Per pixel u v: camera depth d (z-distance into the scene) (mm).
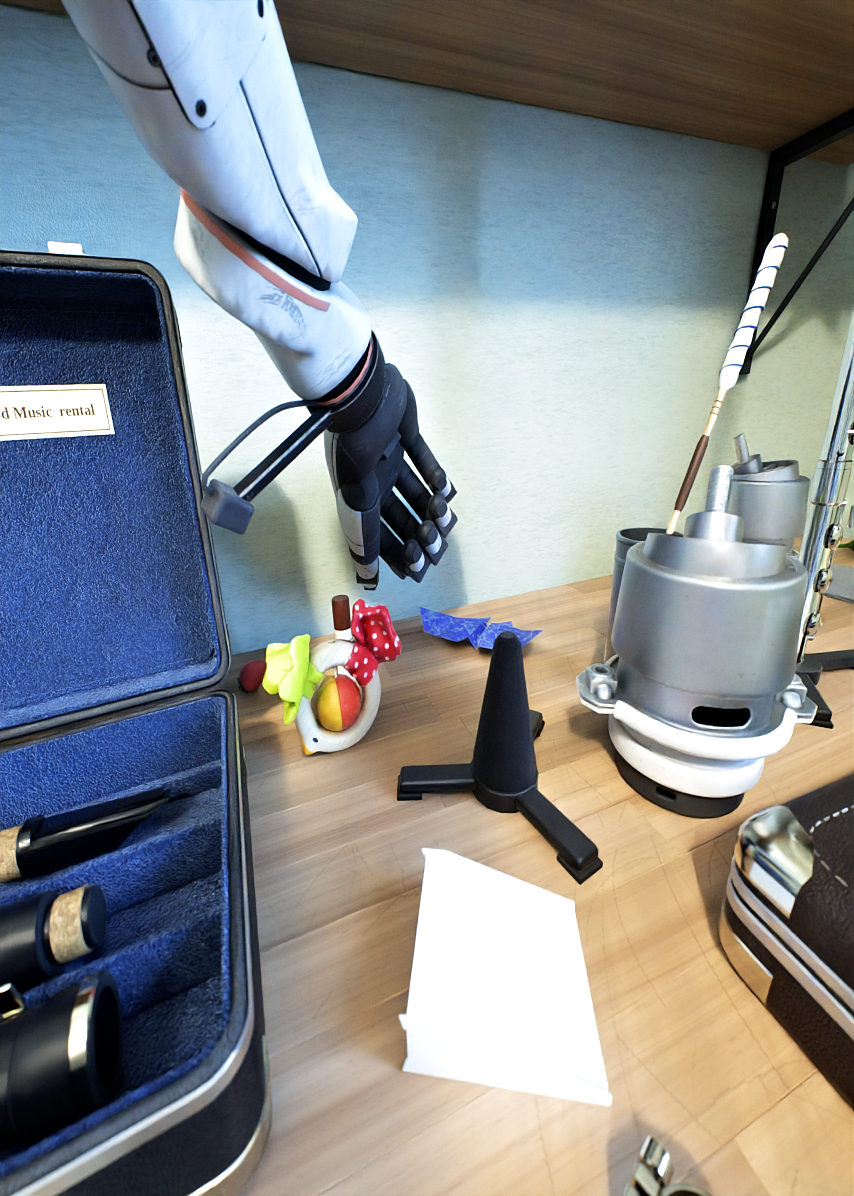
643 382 624
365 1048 181
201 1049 175
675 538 246
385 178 450
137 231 394
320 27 368
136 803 261
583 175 520
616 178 534
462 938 197
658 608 247
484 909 215
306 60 401
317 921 228
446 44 393
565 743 340
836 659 402
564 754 329
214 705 314
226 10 146
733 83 463
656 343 615
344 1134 159
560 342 564
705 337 642
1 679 298
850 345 330
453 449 551
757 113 515
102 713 296
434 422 534
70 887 213
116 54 140
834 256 688
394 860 258
